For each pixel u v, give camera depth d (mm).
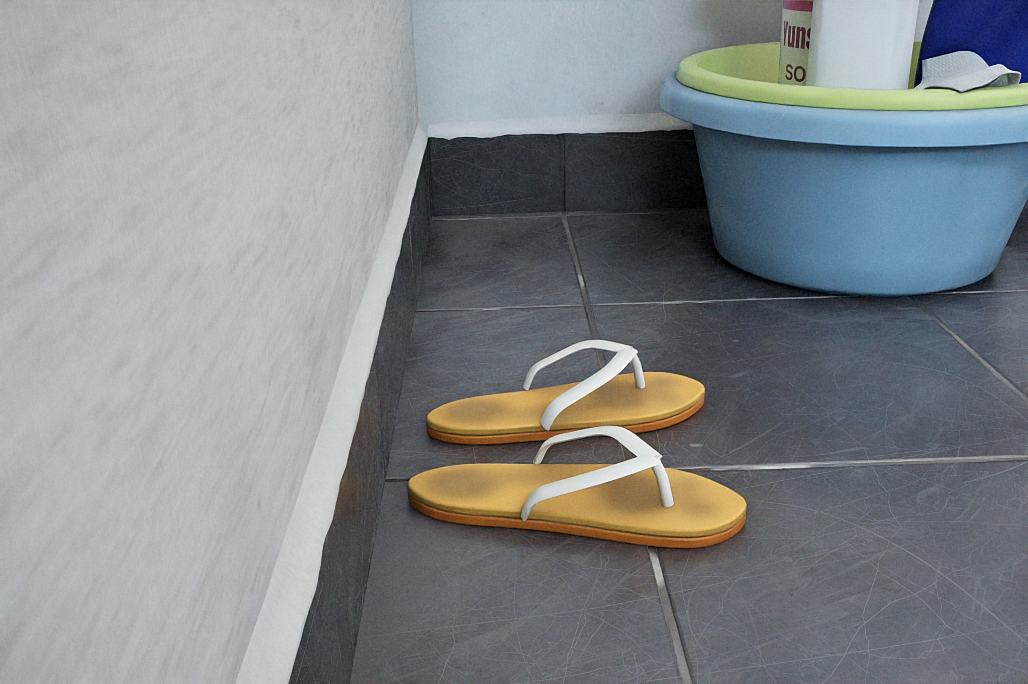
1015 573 537
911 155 825
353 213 607
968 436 677
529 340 850
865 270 894
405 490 633
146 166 247
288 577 376
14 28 181
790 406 724
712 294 939
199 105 294
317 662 396
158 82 258
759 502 608
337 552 452
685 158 1191
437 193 1202
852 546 564
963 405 718
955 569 542
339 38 574
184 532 267
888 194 847
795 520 590
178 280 269
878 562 550
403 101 980
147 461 241
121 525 223
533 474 620
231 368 319
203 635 281
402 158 948
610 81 1163
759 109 839
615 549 568
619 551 566
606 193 1206
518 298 944
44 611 185
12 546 174
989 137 789
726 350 820
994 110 790
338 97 563
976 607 512
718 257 1039
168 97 266
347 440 489
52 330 192
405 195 901
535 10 1130
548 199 1208
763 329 858
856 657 481
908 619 505
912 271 891
